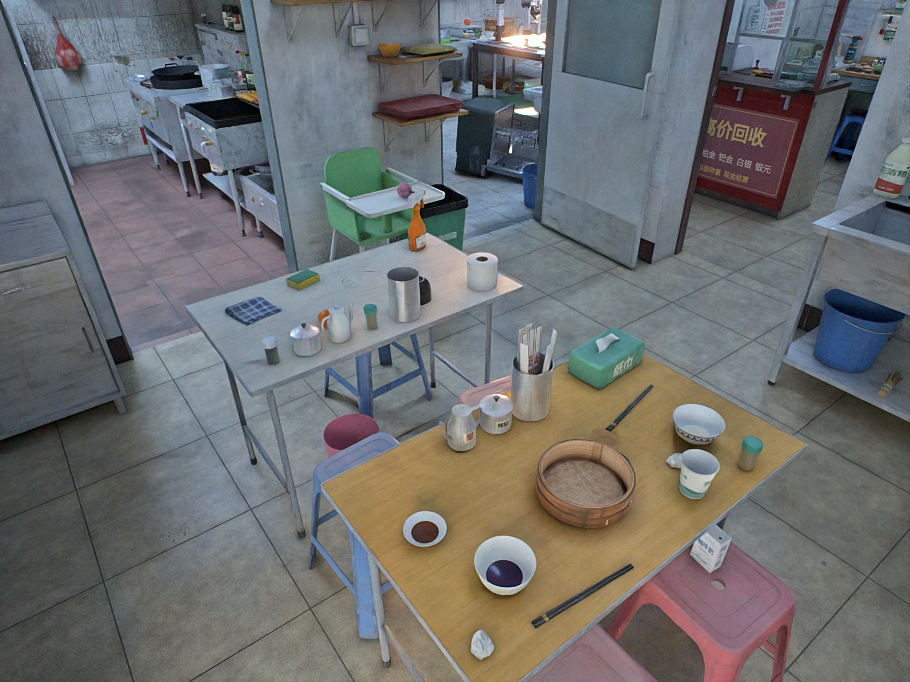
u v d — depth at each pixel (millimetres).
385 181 3152
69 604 1921
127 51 5548
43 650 1797
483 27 7688
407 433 2574
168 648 1798
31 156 2437
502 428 1494
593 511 1220
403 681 1711
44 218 2513
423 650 1786
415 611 1110
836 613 1871
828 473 2359
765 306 3431
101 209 4791
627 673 1281
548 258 3976
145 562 2049
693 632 1375
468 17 7498
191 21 5747
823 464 2399
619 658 1308
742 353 3046
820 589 1940
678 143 3499
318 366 1753
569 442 1379
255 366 1757
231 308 2000
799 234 4258
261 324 1950
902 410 2408
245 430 2297
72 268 2303
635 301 3493
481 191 5051
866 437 2526
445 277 2210
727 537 1440
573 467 1385
